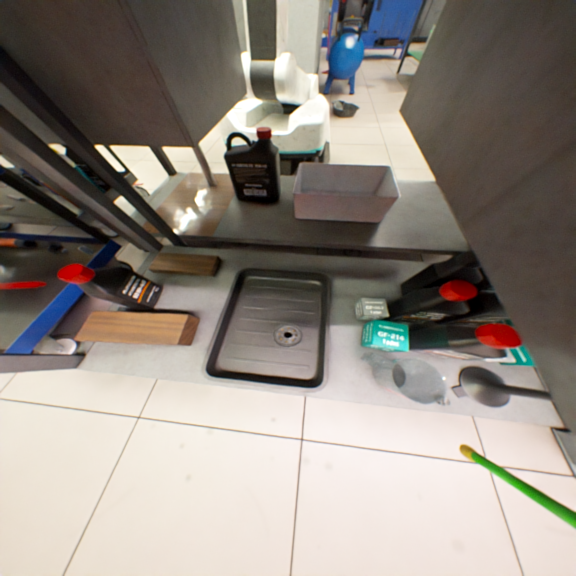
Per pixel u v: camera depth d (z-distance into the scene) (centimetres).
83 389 57.7
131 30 26.8
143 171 132.7
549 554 39.2
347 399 41.6
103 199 47.3
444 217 75.2
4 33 28.2
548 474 45.7
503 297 9.1
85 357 47.6
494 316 38.9
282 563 39.1
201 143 157.6
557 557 39.0
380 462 47.4
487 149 11.1
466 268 38.7
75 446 50.2
